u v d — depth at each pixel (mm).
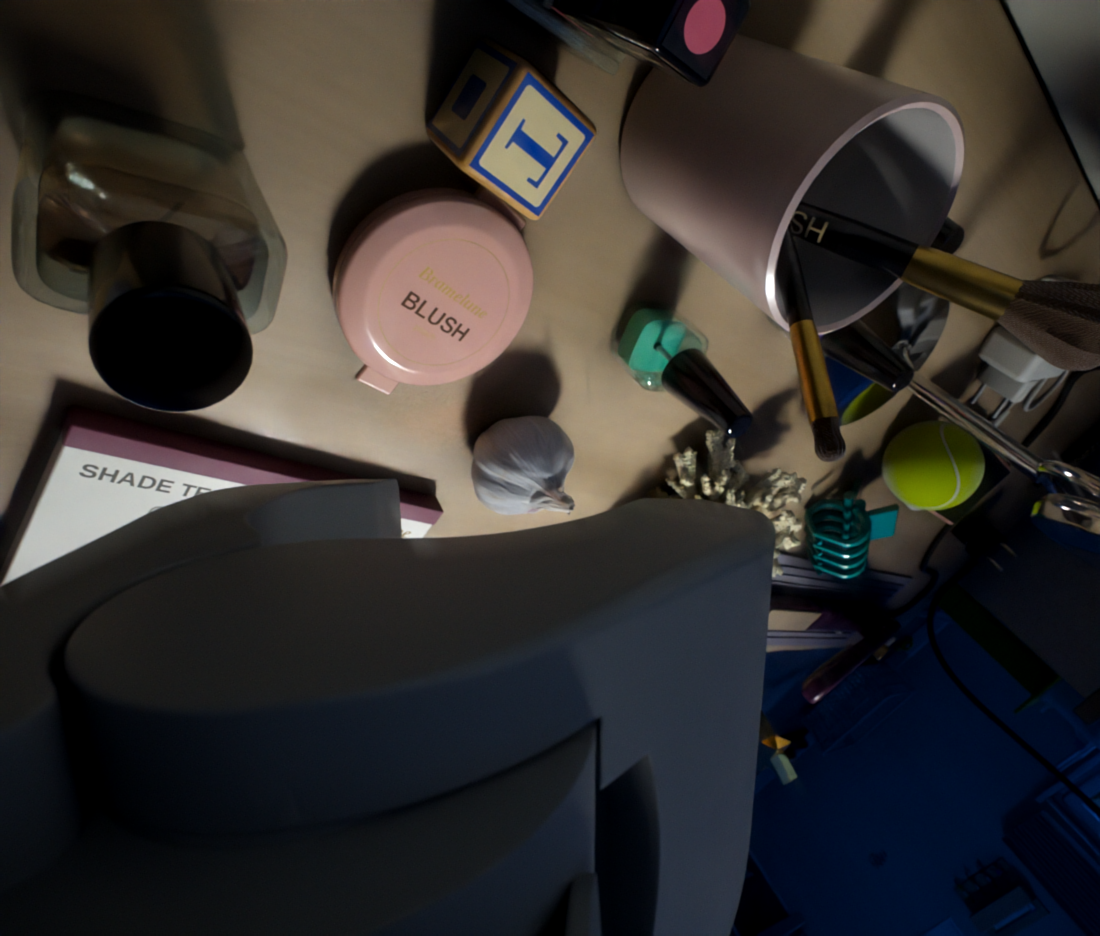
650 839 88
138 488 245
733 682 97
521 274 252
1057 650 795
